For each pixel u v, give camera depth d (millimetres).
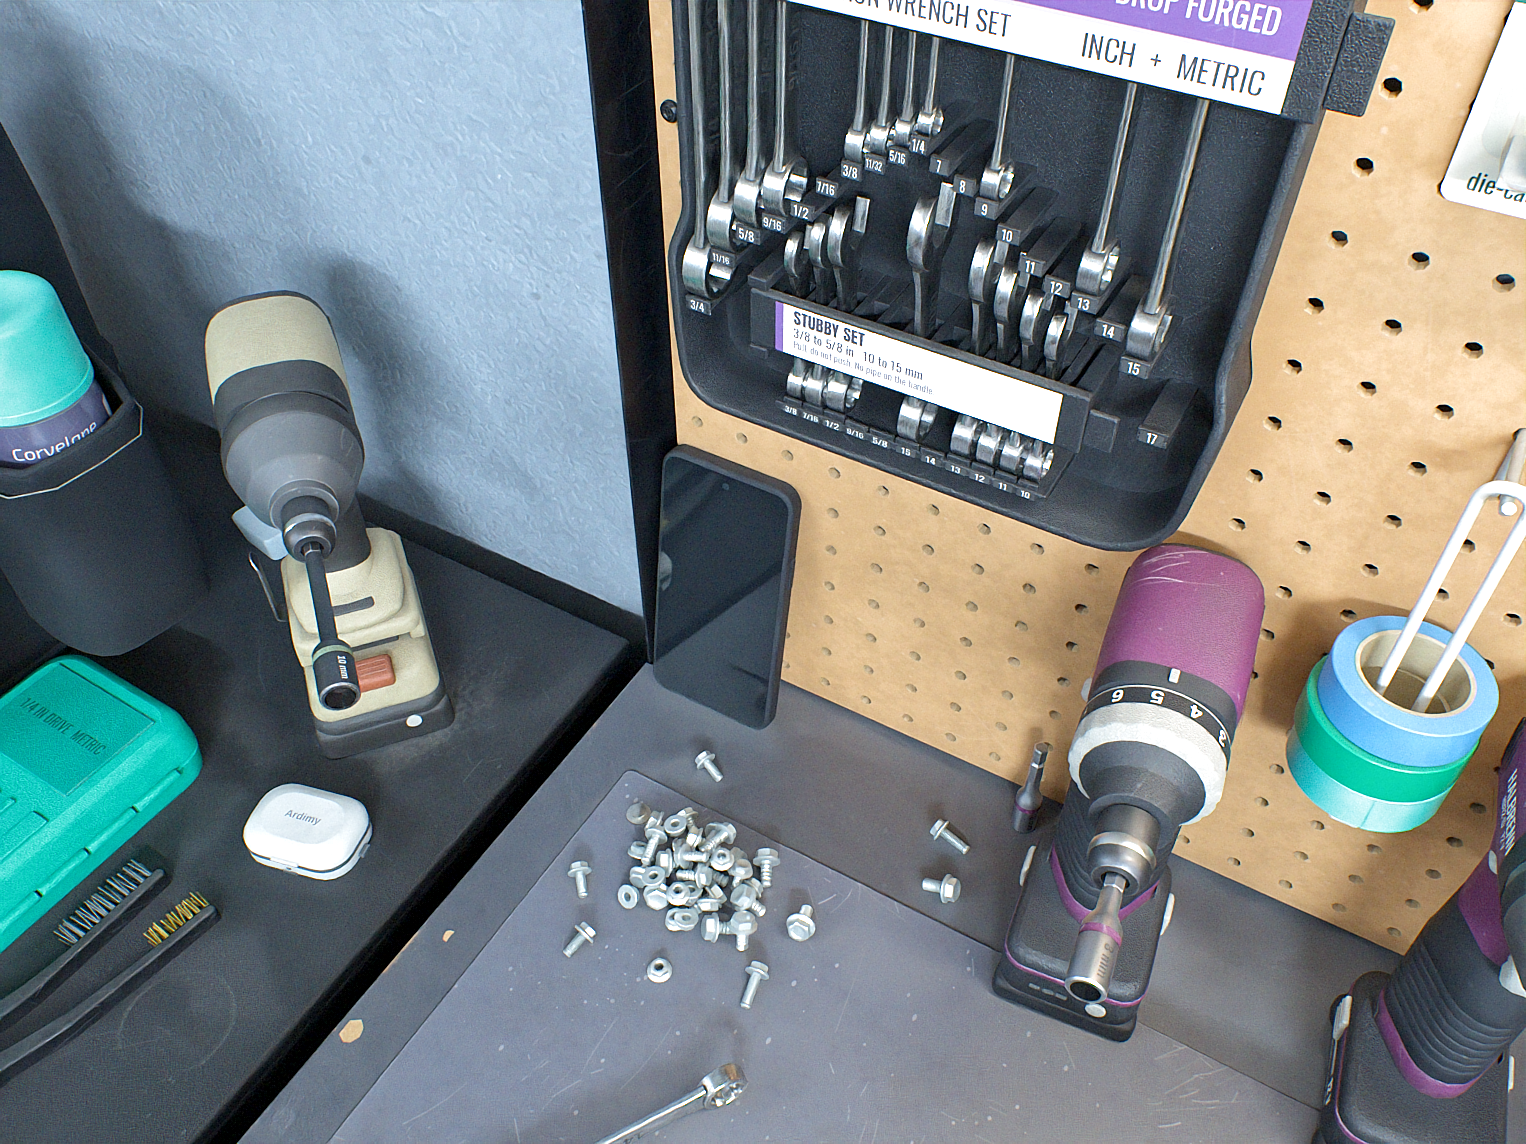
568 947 617
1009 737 666
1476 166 385
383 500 946
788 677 733
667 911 637
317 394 599
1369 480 470
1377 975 573
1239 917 638
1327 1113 549
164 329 953
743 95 465
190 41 734
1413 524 472
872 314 502
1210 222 431
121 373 788
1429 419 444
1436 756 456
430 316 780
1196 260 442
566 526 846
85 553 676
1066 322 443
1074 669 610
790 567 647
